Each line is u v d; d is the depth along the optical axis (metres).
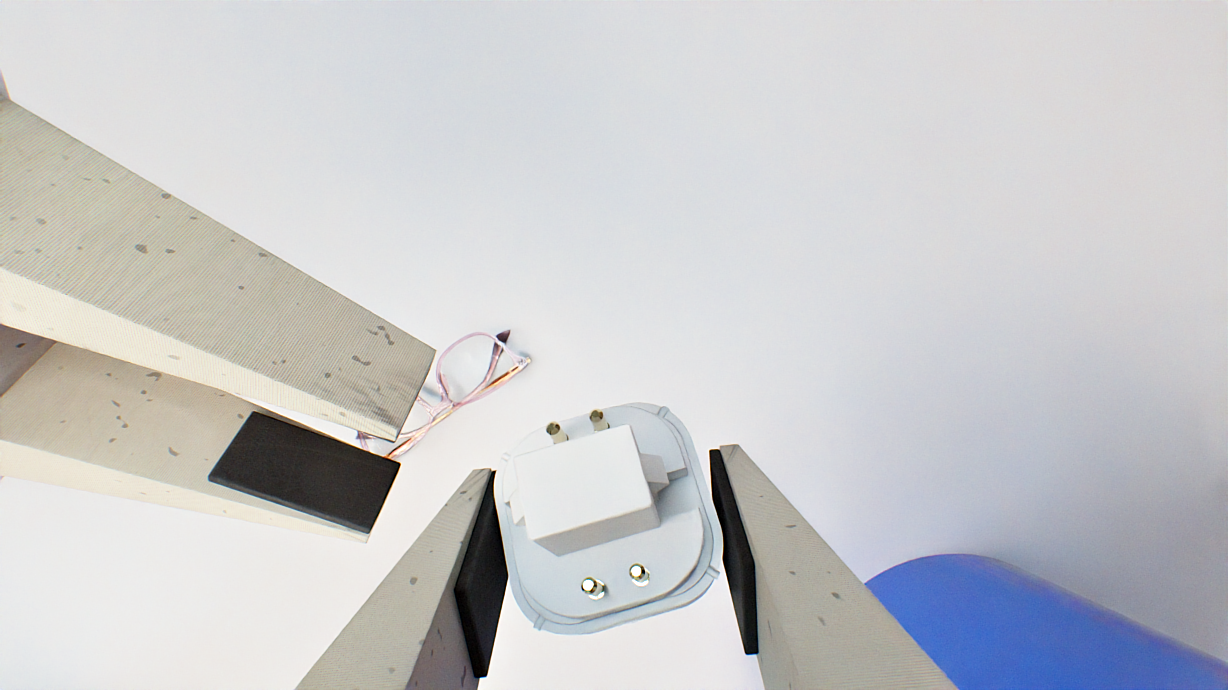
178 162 0.496
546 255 0.486
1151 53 0.472
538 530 0.087
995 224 0.475
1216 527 0.470
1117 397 0.472
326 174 0.492
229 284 0.101
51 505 0.498
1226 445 0.470
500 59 0.488
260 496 0.130
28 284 0.087
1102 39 0.473
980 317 0.476
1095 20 0.473
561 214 0.486
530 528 0.087
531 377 0.486
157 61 0.496
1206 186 0.471
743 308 0.481
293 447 0.137
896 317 0.478
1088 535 0.473
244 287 0.102
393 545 0.490
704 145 0.483
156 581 0.496
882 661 0.069
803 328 0.480
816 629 0.074
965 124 0.476
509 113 0.487
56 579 0.498
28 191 0.092
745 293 0.481
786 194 0.480
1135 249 0.472
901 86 0.478
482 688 0.487
